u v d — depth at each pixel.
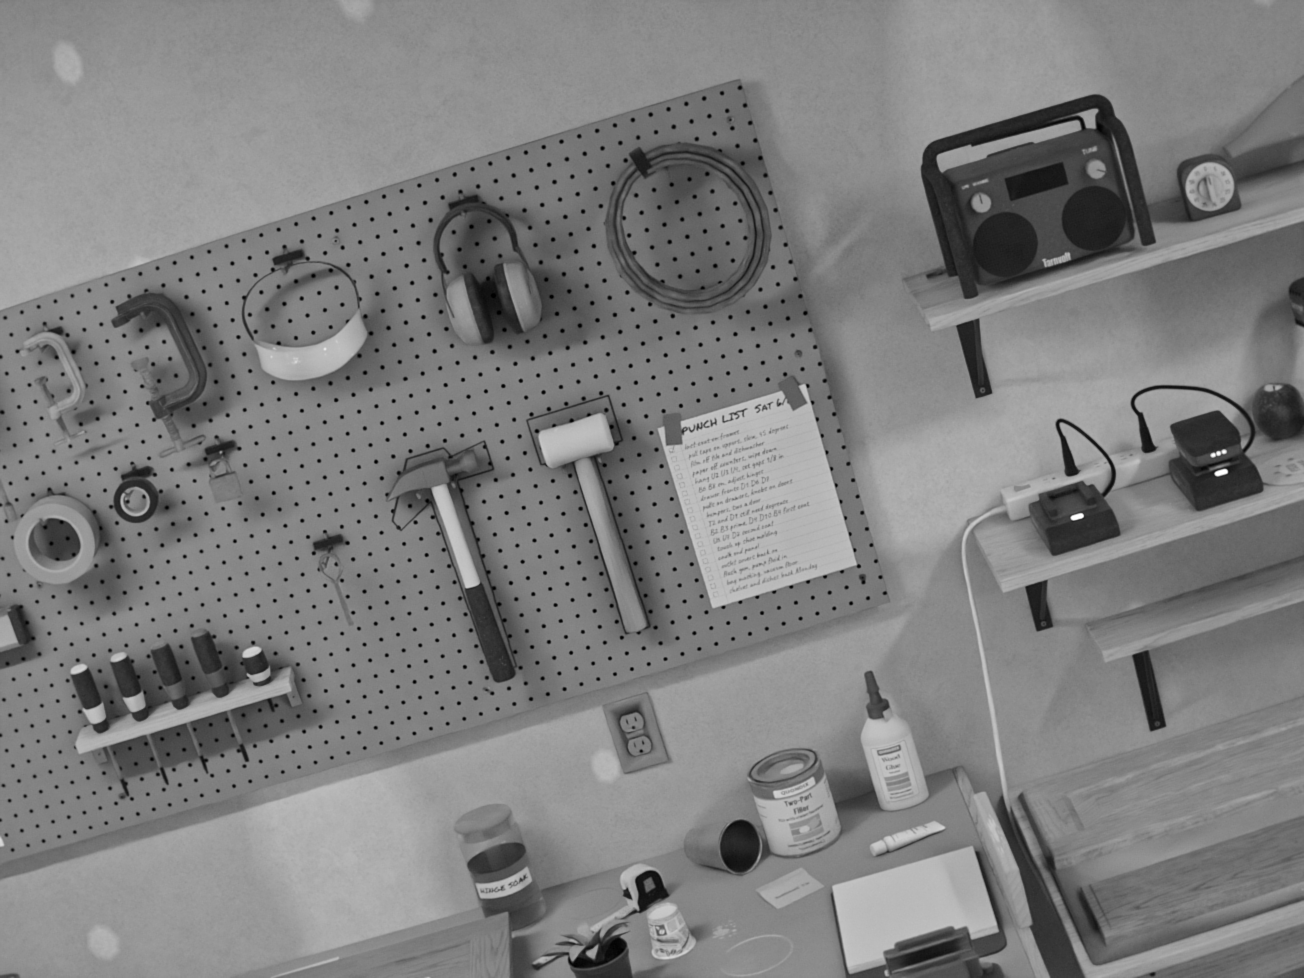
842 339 3.796
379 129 3.674
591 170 3.681
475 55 3.650
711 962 3.654
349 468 3.790
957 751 3.994
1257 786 3.724
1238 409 3.785
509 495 3.814
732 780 3.989
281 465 3.784
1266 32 3.692
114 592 3.828
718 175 3.620
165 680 3.815
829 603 3.887
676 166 3.685
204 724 3.895
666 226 3.710
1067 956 4.109
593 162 3.678
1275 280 3.801
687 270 3.730
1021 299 3.543
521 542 3.836
